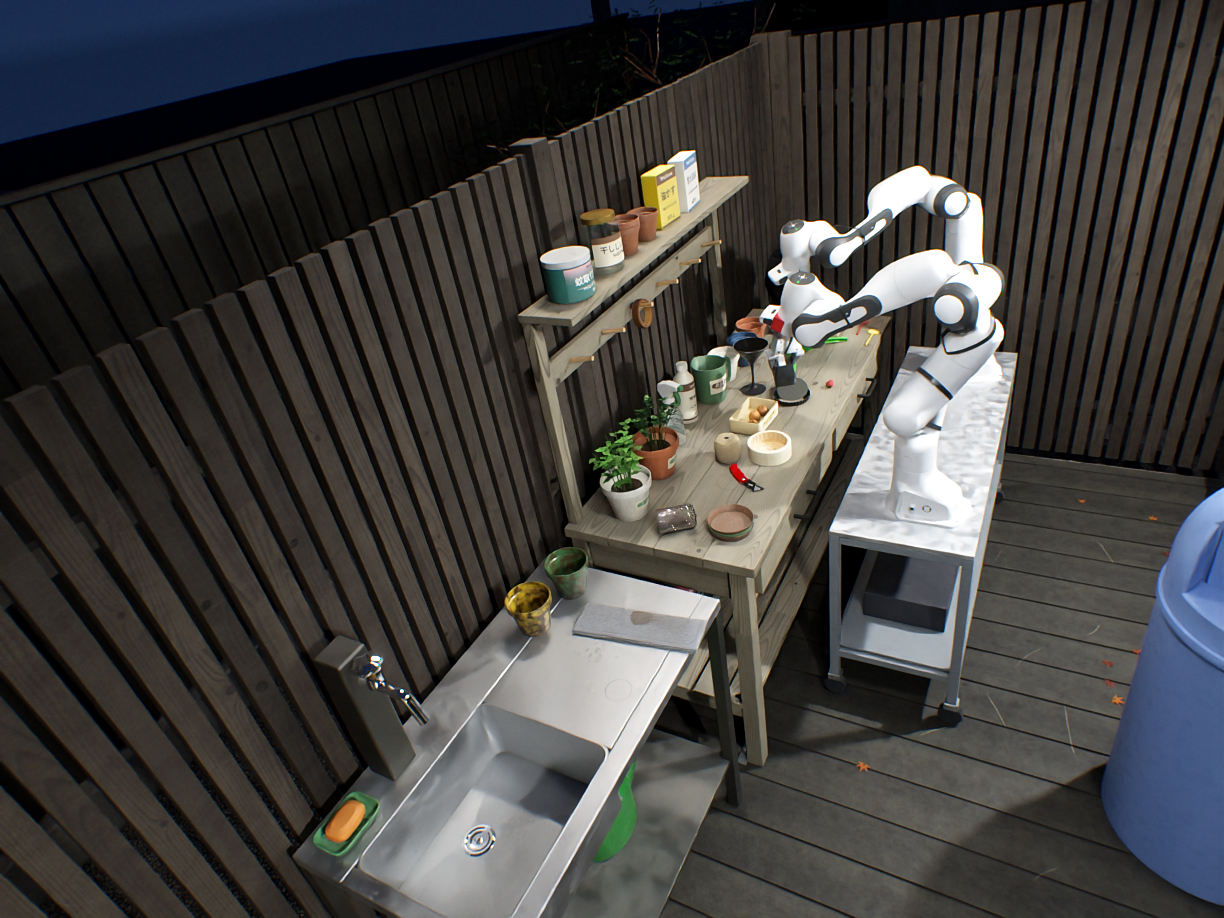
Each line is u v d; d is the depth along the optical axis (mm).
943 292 1757
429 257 1618
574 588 1899
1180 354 2914
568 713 1636
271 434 1341
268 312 1299
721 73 2705
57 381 1043
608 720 1605
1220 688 1591
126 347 1108
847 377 2594
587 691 1677
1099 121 2641
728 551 1956
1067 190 2793
